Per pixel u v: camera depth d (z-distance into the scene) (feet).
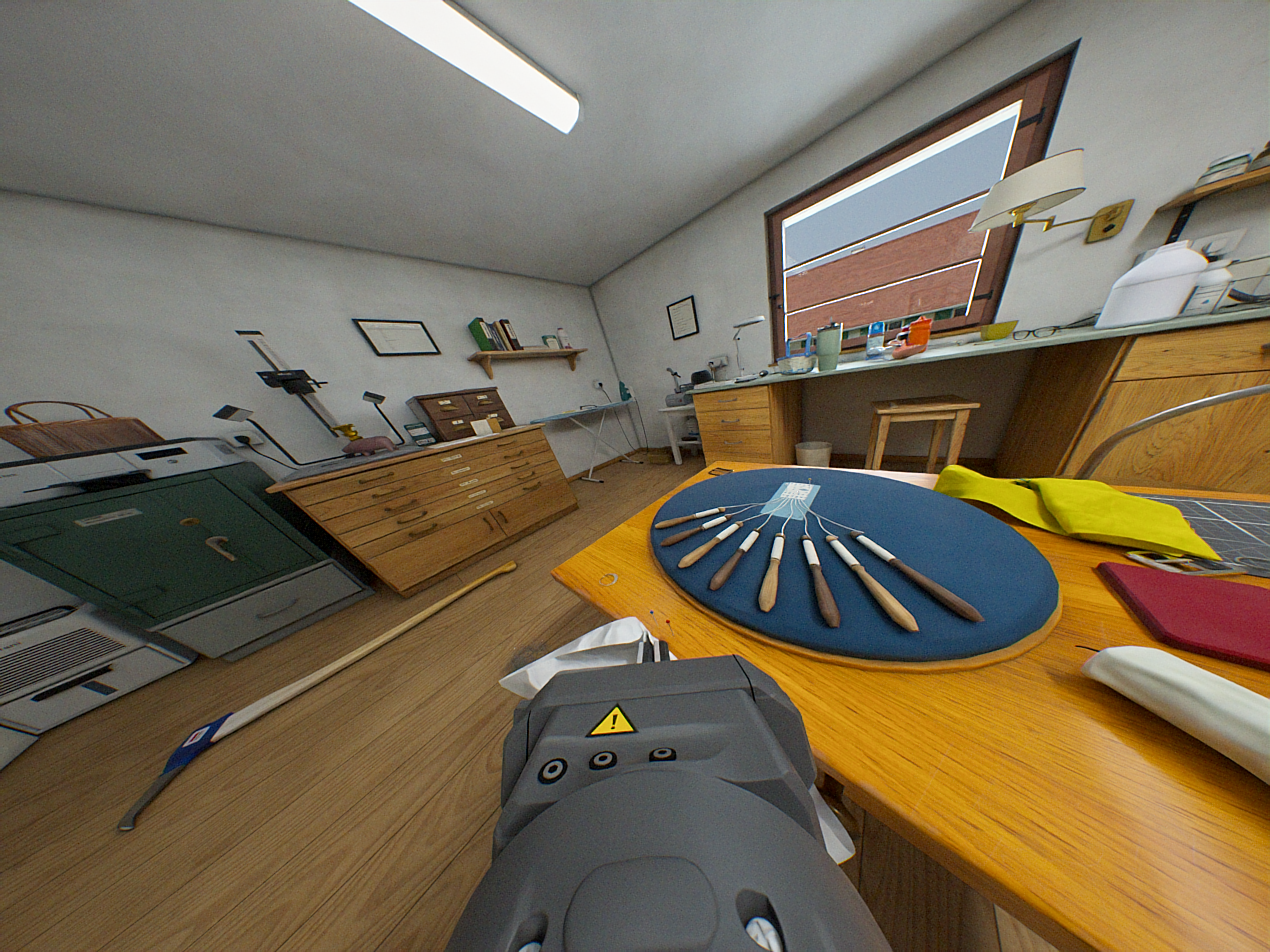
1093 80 2.888
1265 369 2.134
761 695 0.350
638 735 0.289
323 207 3.796
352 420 4.951
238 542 3.366
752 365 6.578
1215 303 2.340
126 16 1.937
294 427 4.476
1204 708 0.442
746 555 0.979
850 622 0.705
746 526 1.111
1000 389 4.410
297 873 1.678
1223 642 0.572
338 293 4.653
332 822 1.875
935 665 0.631
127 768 2.470
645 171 4.202
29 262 3.000
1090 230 3.292
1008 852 0.405
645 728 0.298
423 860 1.639
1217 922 0.337
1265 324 2.051
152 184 3.087
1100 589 0.752
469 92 2.764
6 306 2.946
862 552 0.877
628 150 3.776
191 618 3.210
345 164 3.259
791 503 1.186
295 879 1.656
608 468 9.316
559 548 4.830
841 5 2.612
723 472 2.099
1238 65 2.510
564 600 3.555
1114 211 3.088
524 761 0.329
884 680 0.637
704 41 2.698
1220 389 2.281
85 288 3.219
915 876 1.318
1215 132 2.692
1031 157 3.380
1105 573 0.778
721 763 0.246
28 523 2.515
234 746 2.491
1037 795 0.448
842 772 0.514
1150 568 0.753
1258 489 2.412
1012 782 0.465
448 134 3.132
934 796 0.466
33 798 2.365
